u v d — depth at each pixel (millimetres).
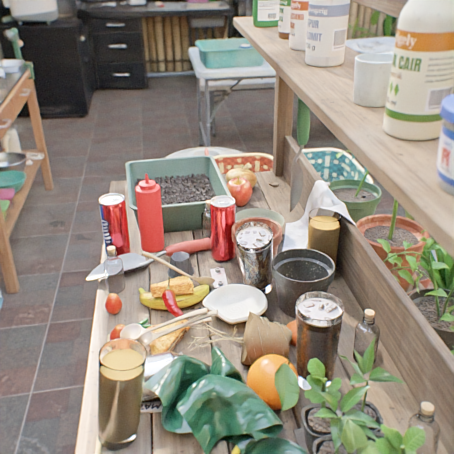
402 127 642
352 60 1019
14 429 1934
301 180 1332
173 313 1039
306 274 1124
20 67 3076
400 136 647
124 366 774
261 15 1334
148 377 864
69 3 4973
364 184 1654
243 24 1394
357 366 783
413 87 617
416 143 639
